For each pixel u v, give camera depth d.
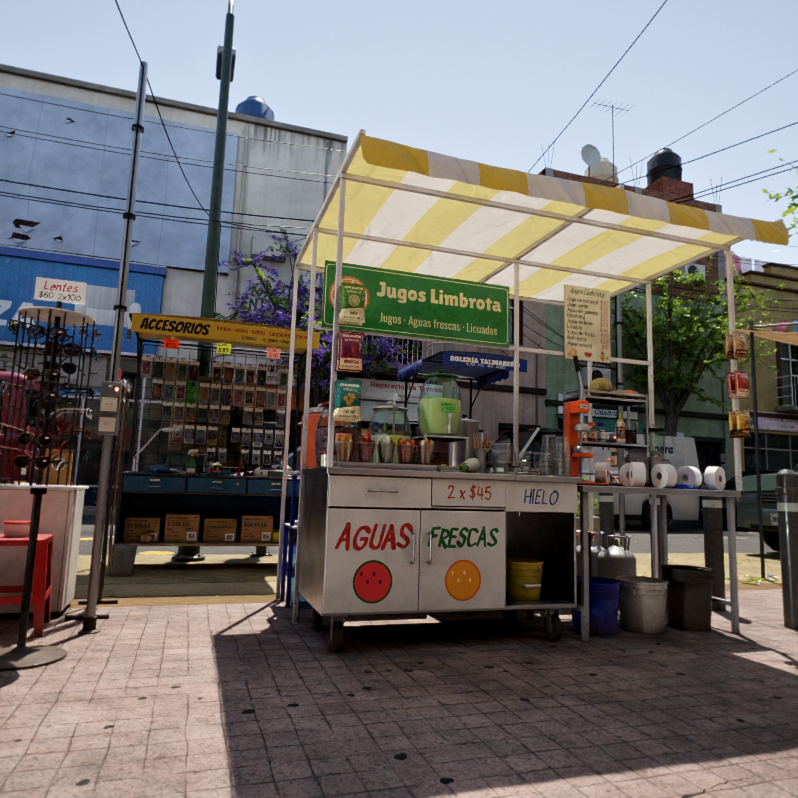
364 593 2.787
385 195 3.254
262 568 5.388
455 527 2.963
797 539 3.668
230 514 5.750
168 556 6.000
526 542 3.615
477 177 2.777
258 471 5.589
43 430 2.654
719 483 3.571
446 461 6.444
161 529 5.286
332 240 3.891
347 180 3.122
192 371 5.790
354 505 2.822
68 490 3.365
